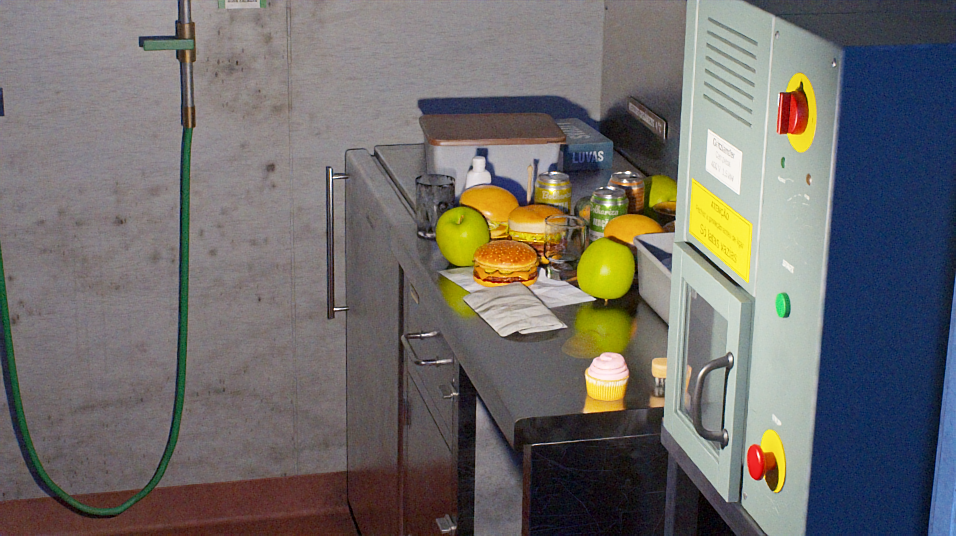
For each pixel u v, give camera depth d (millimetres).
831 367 1889
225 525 3995
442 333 2791
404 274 3217
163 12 3633
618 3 3755
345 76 3771
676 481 2376
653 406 2412
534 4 3831
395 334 3313
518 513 2909
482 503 2886
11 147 3638
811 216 1874
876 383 1909
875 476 1946
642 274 2801
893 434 1935
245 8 3674
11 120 3621
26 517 3886
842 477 1935
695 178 2213
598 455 2410
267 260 3851
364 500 3791
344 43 3749
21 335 3762
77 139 3667
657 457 2435
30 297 3743
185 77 3640
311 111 3776
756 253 2031
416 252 3037
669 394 2307
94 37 3612
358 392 3790
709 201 2166
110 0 3598
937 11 1987
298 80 3748
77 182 3694
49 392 3816
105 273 3769
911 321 1897
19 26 3568
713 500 2201
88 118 3659
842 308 1870
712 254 2169
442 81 3830
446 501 2960
